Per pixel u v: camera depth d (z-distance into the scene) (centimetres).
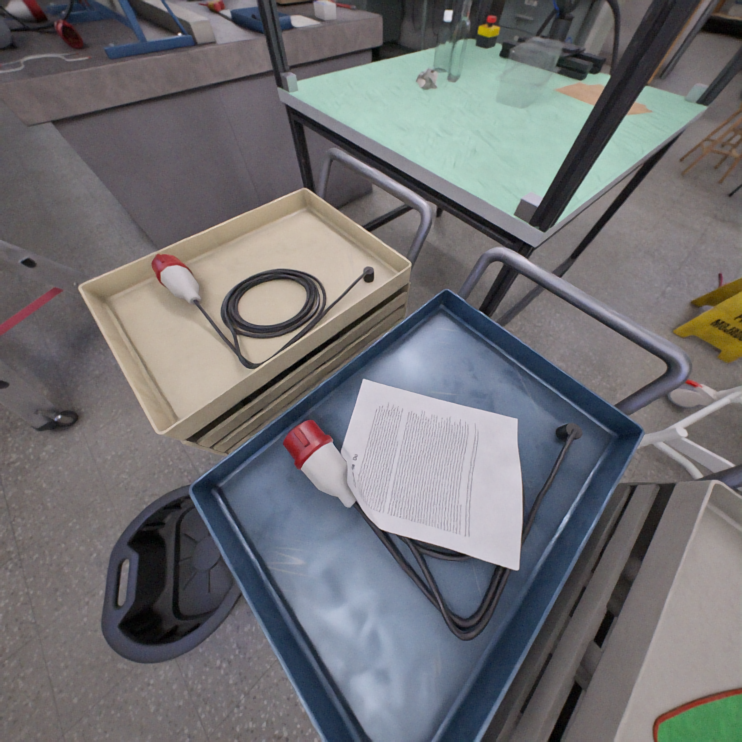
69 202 191.2
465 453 39.0
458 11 84.7
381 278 57.4
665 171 236.4
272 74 120.8
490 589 31.5
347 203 198.2
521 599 31.5
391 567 32.8
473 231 186.7
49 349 131.4
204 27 100.0
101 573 89.5
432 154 65.8
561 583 28.8
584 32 235.2
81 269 158.8
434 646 29.4
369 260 60.1
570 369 133.5
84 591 87.2
